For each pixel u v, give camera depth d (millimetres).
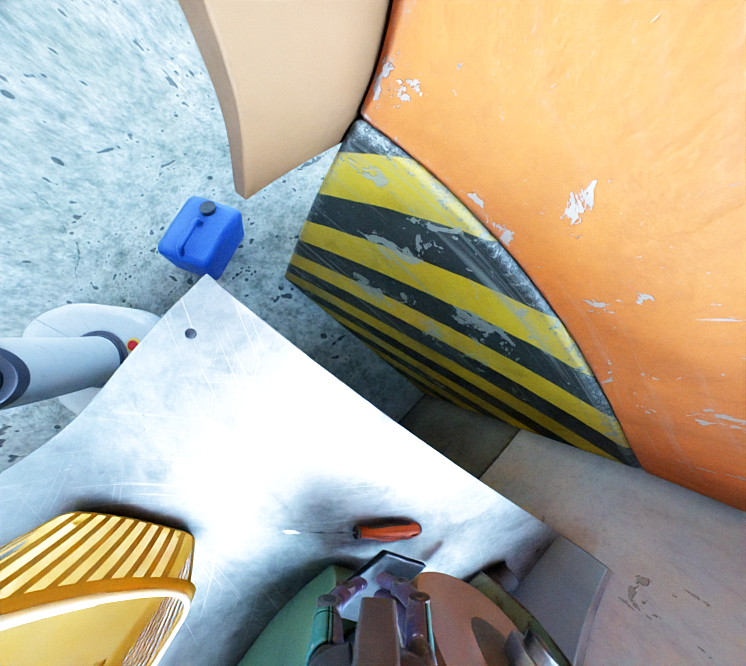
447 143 192
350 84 166
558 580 370
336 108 186
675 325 183
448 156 205
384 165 261
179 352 225
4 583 147
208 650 240
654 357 224
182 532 215
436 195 262
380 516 295
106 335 664
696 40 101
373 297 645
